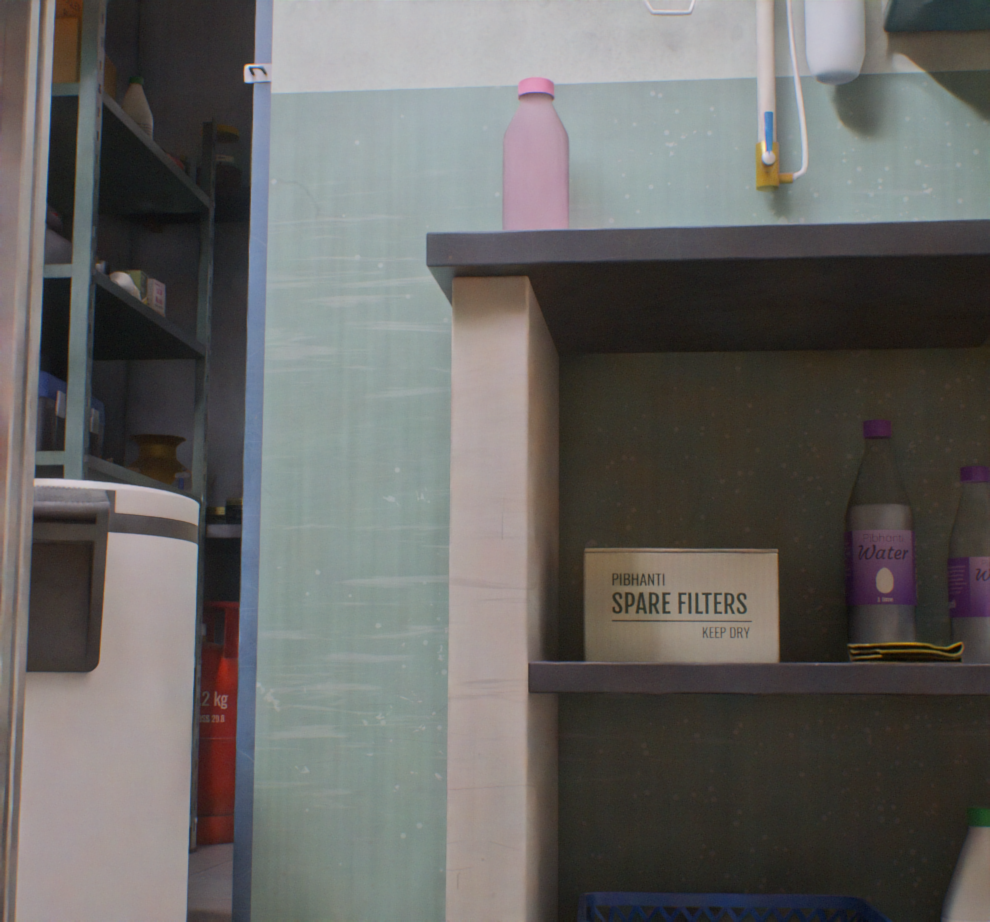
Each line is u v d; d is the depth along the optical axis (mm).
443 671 1997
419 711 1994
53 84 3405
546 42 2085
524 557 1592
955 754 1920
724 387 2005
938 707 1929
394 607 2013
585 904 1798
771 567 1735
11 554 960
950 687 1543
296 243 2087
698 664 1571
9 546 957
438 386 2043
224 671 4273
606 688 1577
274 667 2020
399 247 2071
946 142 2014
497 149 2074
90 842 1542
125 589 1589
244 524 2108
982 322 1828
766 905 1833
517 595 1588
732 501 1986
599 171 2056
